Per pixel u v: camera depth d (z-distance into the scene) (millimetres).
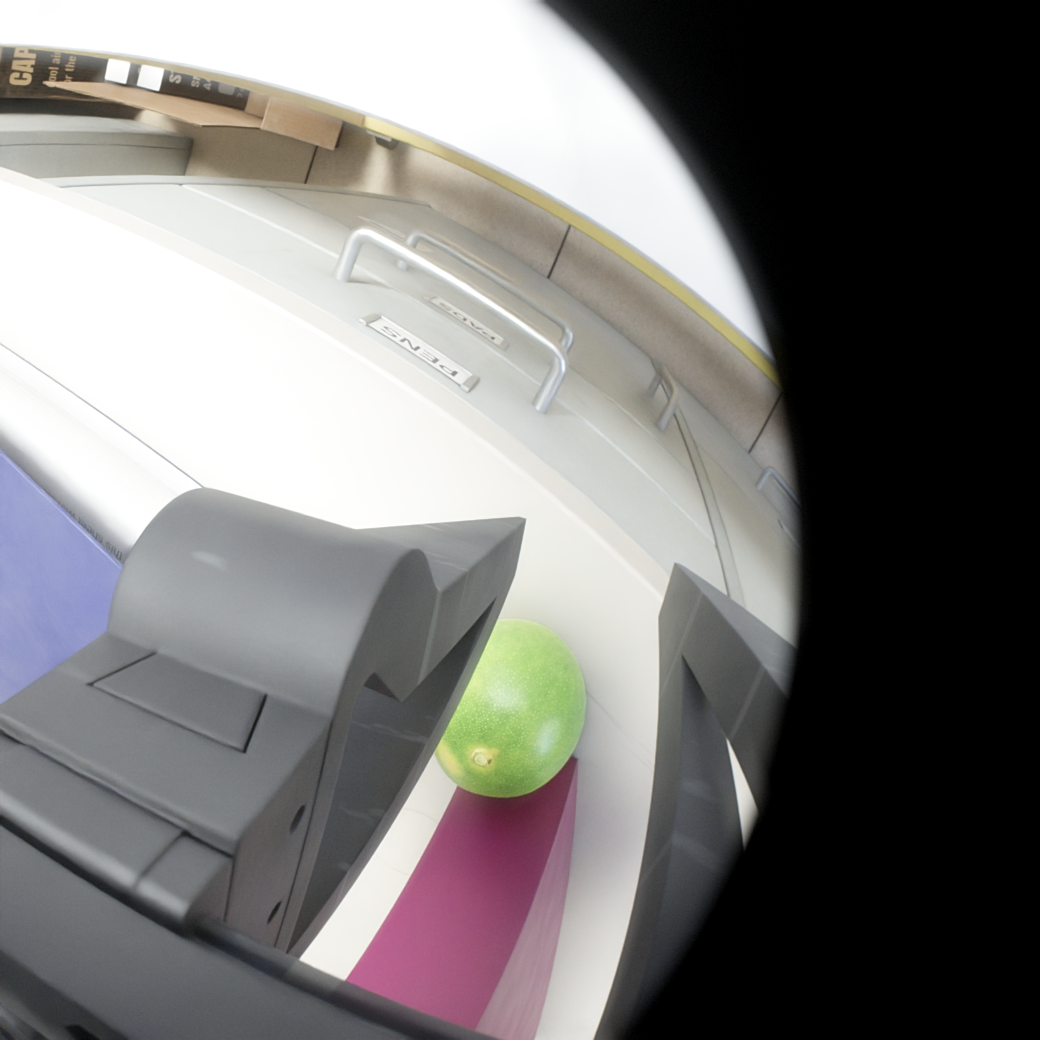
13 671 342
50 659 306
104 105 1165
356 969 165
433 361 256
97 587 255
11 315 321
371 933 322
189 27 225
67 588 272
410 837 275
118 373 290
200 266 235
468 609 65
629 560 159
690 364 606
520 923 144
